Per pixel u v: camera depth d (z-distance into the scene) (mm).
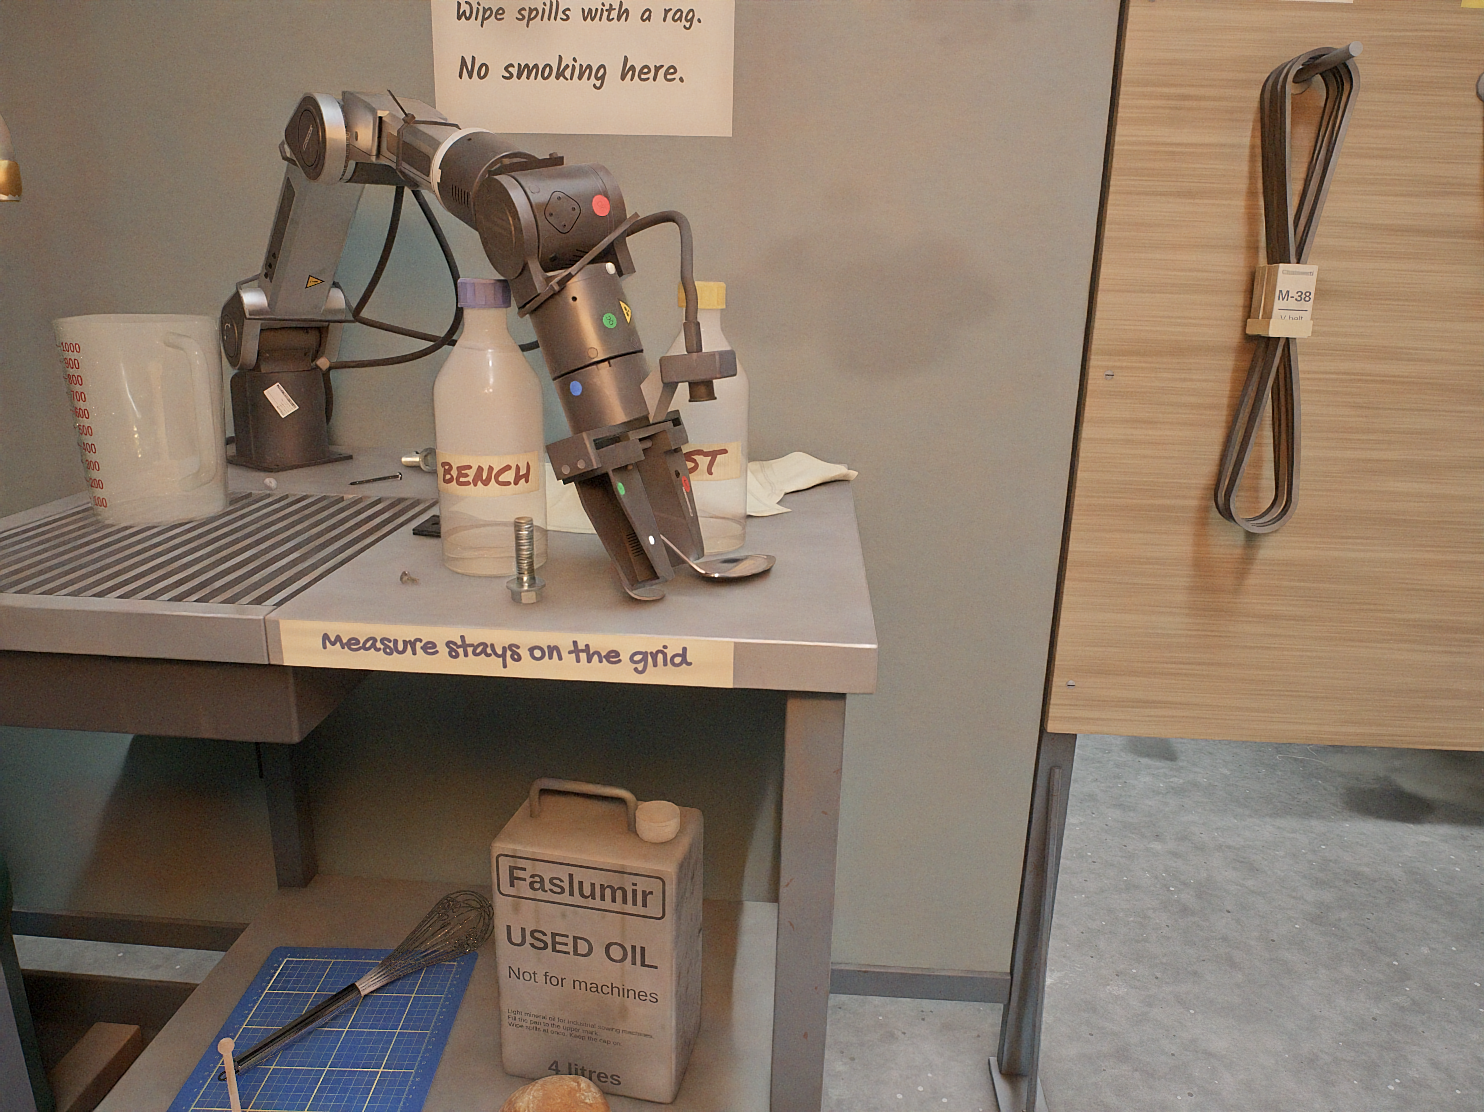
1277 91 903
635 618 590
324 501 844
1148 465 1048
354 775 1234
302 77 1014
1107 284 1001
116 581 630
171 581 633
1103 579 1085
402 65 1005
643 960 851
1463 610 1071
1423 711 1105
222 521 775
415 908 1155
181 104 1028
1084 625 1101
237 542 734
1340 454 1033
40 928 1315
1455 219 964
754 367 1068
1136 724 1129
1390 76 933
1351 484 1041
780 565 699
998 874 1219
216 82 1020
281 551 702
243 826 1265
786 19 974
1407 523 1049
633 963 854
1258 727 1122
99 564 663
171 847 1280
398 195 845
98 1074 1193
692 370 574
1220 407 1028
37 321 1100
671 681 571
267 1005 993
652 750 1200
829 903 623
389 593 621
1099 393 1031
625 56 991
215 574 650
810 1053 655
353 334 1084
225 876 1287
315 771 1236
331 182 732
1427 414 1017
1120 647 1105
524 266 574
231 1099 815
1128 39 939
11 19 1013
